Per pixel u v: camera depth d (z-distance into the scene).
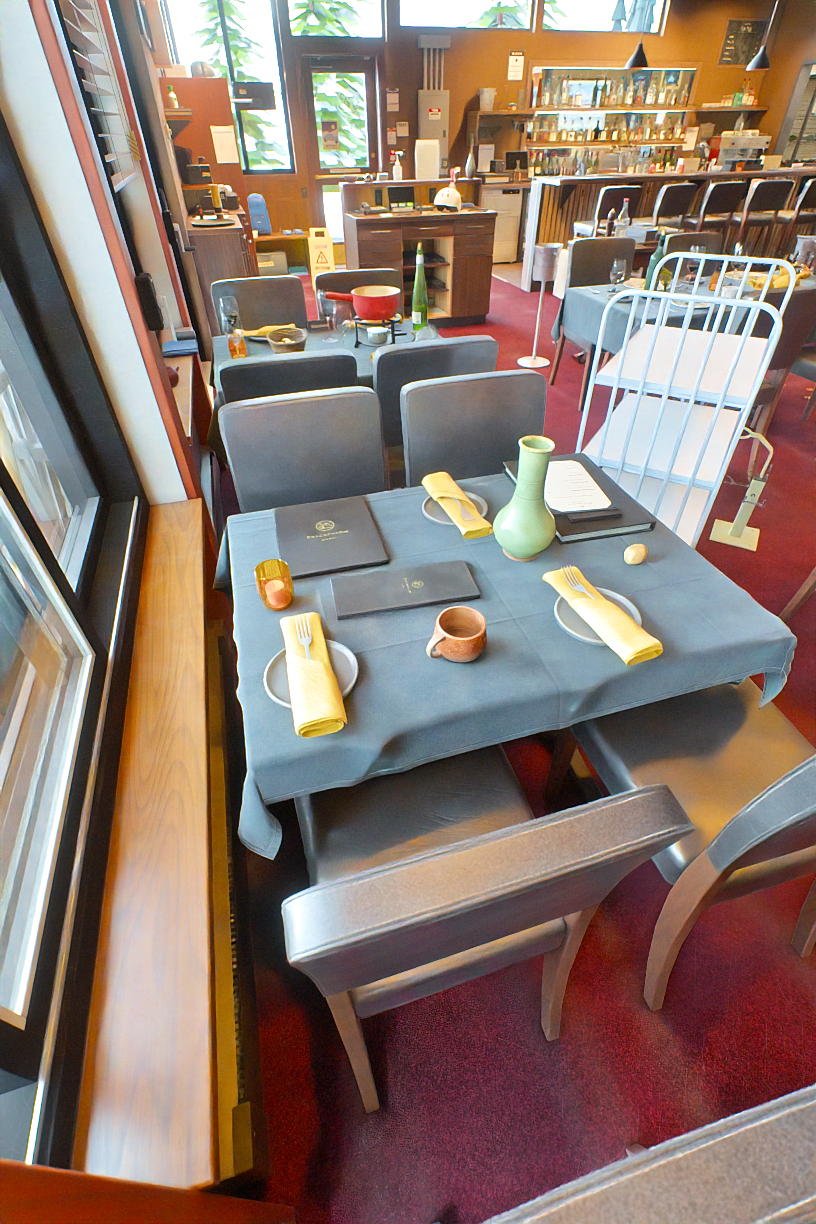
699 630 1.067
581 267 3.626
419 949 0.681
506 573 1.208
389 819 1.070
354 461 1.631
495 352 1.965
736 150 7.860
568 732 1.362
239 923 1.227
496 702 0.941
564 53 7.014
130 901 0.808
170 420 1.528
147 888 0.822
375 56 6.586
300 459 1.577
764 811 0.775
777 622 1.081
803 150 8.602
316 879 0.992
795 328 2.583
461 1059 1.169
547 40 6.886
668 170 7.916
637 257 4.097
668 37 7.215
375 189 4.954
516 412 1.681
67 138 1.122
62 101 1.092
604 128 7.531
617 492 1.413
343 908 0.524
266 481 1.581
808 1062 1.160
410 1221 0.997
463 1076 1.148
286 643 1.012
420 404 1.589
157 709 1.075
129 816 0.908
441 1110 1.109
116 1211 0.412
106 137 2.185
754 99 7.959
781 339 2.609
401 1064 1.164
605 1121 1.095
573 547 1.280
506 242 7.695
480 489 1.489
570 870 0.550
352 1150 1.067
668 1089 1.130
